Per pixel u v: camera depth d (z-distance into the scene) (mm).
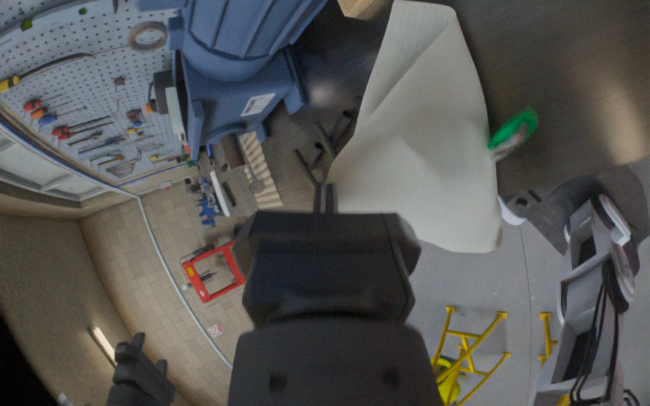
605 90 104
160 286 2494
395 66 218
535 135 154
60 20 180
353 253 116
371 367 51
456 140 165
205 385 2150
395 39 215
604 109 108
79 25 265
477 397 1359
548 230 719
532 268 929
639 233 413
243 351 57
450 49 148
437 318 1507
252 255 121
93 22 302
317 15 287
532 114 133
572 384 123
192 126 261
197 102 237
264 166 552
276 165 499
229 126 373
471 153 163
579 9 101
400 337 65
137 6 108
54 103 359
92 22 299
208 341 2626
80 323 759
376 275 104
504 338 1095
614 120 103
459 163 170
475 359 1308
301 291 89
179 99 403
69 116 481
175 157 1790
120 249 2226
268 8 161
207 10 158
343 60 277
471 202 180
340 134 305
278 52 331
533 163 159
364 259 113
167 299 2488
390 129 188
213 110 289
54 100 351
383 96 226
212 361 2487
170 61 695
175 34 197
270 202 596
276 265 102
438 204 203
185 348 2302
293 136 410
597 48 101
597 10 91
